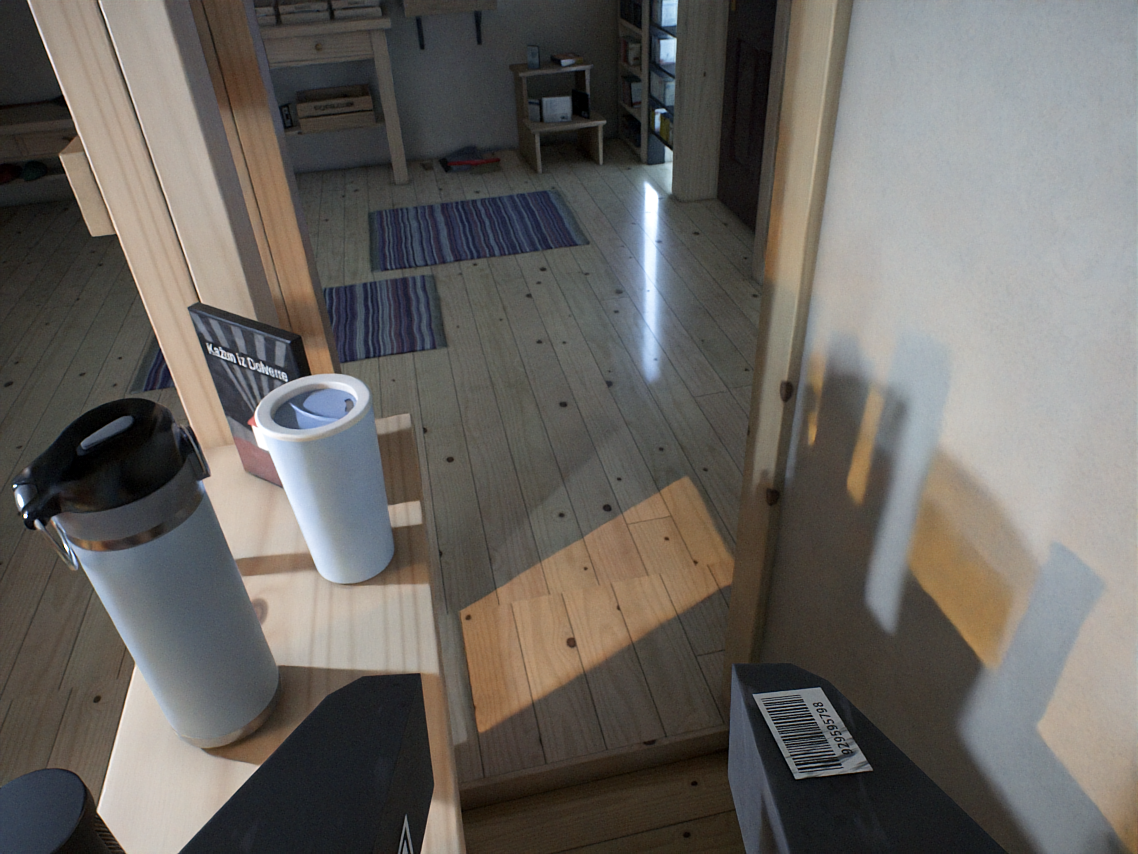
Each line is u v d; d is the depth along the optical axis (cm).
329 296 320.0
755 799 12.5
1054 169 61.4
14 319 318.1
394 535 76.3
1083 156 58.6
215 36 106.6
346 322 301.6
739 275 319.5
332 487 64.1
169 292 78.4
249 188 118.1
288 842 11.0
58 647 182.9
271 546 75.8
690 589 188.1
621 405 250.3
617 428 240.6
